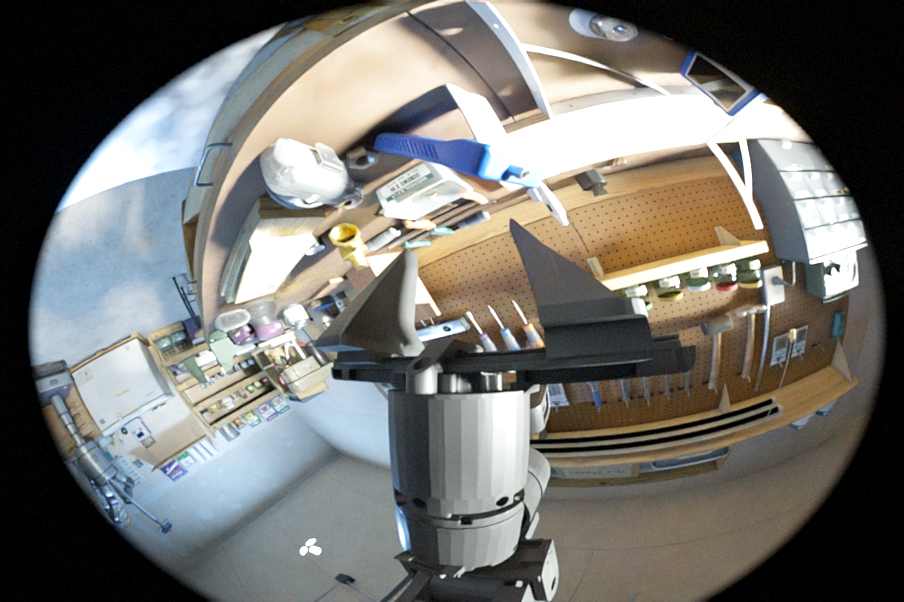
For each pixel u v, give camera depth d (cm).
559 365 6.1
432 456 6.4
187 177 33.5
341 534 124.7
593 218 50.1
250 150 8.5
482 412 6.9
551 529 98.0
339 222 32.8
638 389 65.9
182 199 42.9
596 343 5.6
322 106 7.3
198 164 8.5
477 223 59.0
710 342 47.8
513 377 85.6
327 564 76.2
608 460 61.8
